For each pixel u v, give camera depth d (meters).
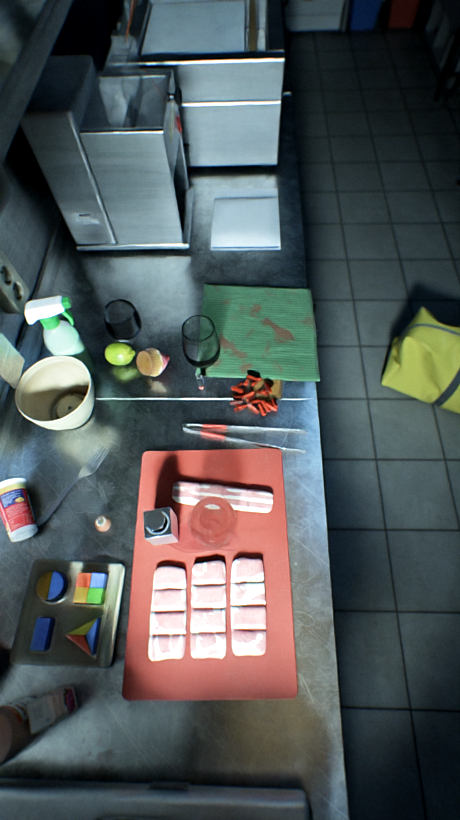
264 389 0.935
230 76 1.081
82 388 0.942
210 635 0.705
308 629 0.728
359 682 1.405
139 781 0.642
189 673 0.691
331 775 0.636
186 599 0.743
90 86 0.934
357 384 1.932
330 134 2.835
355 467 1.751
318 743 0.655
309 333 1.014
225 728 0.668
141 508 0.821
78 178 0.962
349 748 1.326
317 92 3.081
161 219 1.060
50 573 0.746
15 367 0.807
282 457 0.875
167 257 1.153
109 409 0.942
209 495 0.815
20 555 0.803
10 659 0.708
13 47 0.482
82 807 0.583
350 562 1.581
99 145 0.892
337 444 1.801
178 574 0.751
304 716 0.671
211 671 0.691
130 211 1.040
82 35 1.296
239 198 1.236
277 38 1.089
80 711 0.685
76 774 0.648
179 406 0.939
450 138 2.767
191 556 0.777
